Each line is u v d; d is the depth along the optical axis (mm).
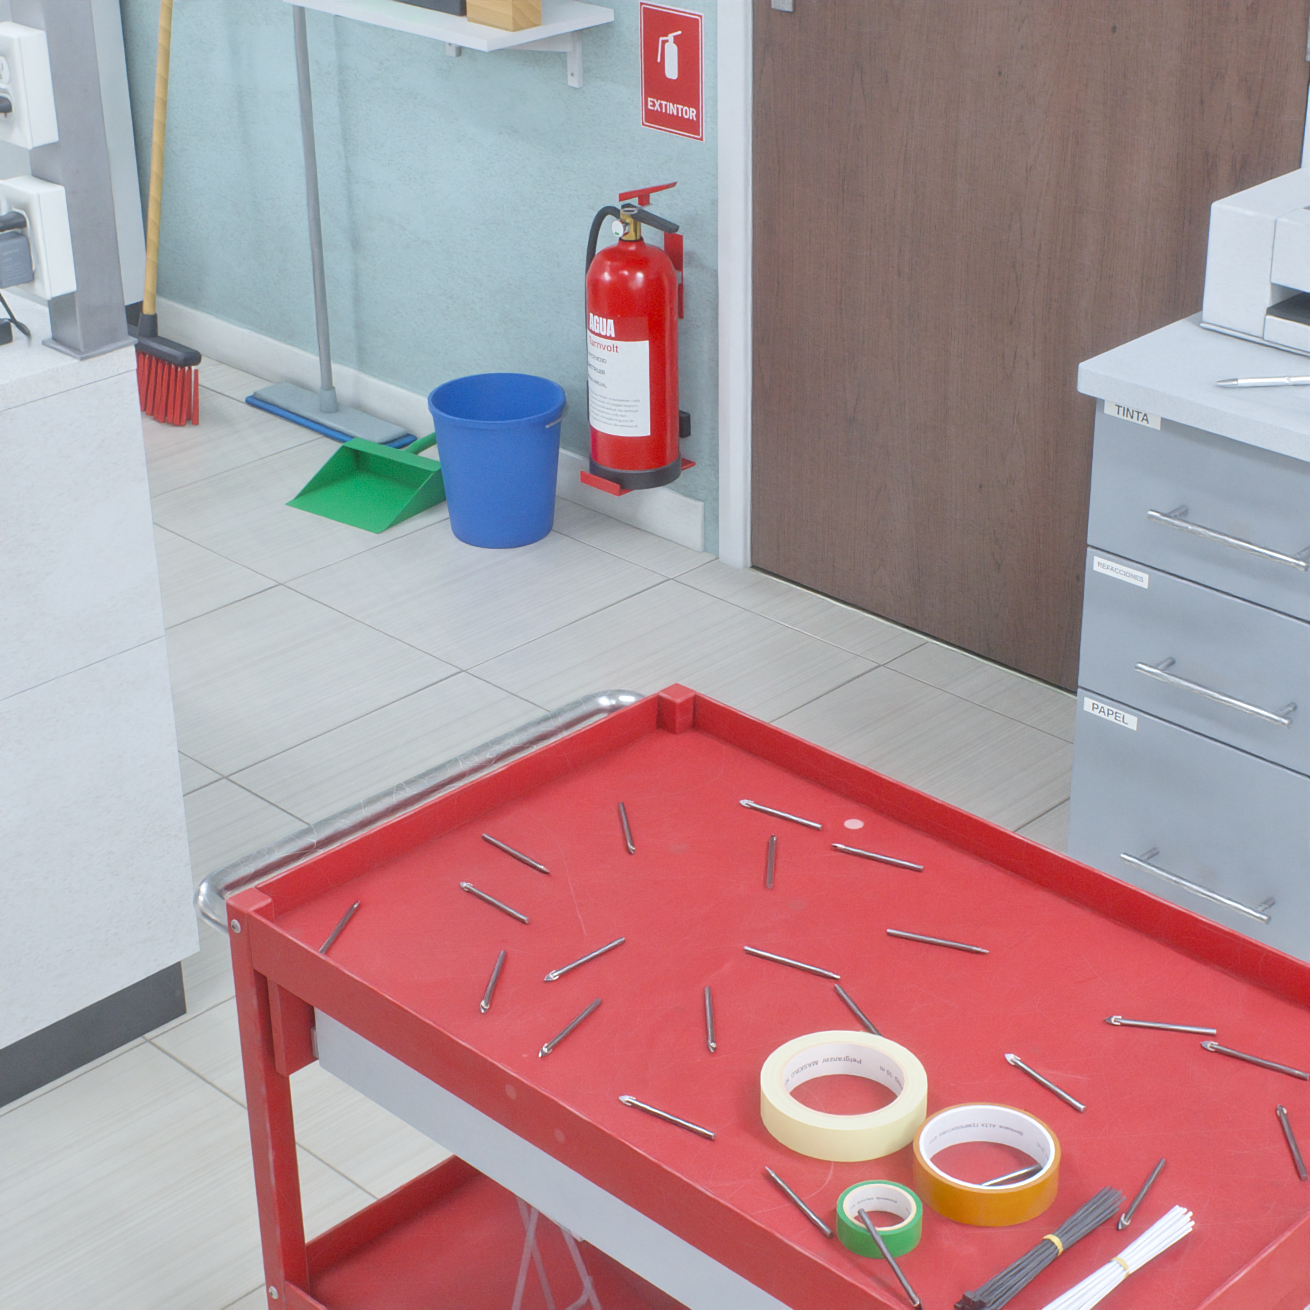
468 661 4022
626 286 4066
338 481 4651
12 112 2639
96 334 2778
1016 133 3619
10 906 2931
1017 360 3754
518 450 4297
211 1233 2816
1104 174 3536
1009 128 3625
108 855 3011
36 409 2748
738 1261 1514
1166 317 3542
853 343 3974
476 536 4388
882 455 4009
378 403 4874
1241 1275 1445
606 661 4017
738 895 1860
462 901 1857
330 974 1739
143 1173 2909
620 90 4149
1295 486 2761
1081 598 3818
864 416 4009
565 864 1900
